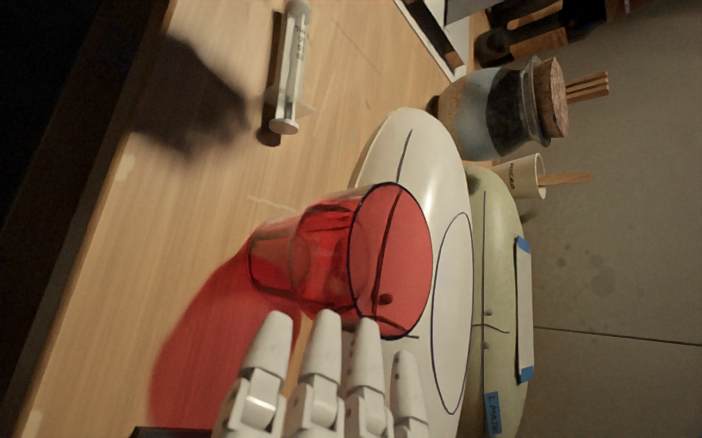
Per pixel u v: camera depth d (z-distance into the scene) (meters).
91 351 0.153
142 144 0.176
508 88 0.389
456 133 0.422
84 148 0.700
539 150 0.652
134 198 0.171
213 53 0.212
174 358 0.180
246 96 0.228
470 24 0.608
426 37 0.454
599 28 0.653
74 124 0.691
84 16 0.887
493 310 0.412
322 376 0.112
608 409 0.483
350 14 0.328
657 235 0.508
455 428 0.273
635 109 0.575
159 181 0.181
